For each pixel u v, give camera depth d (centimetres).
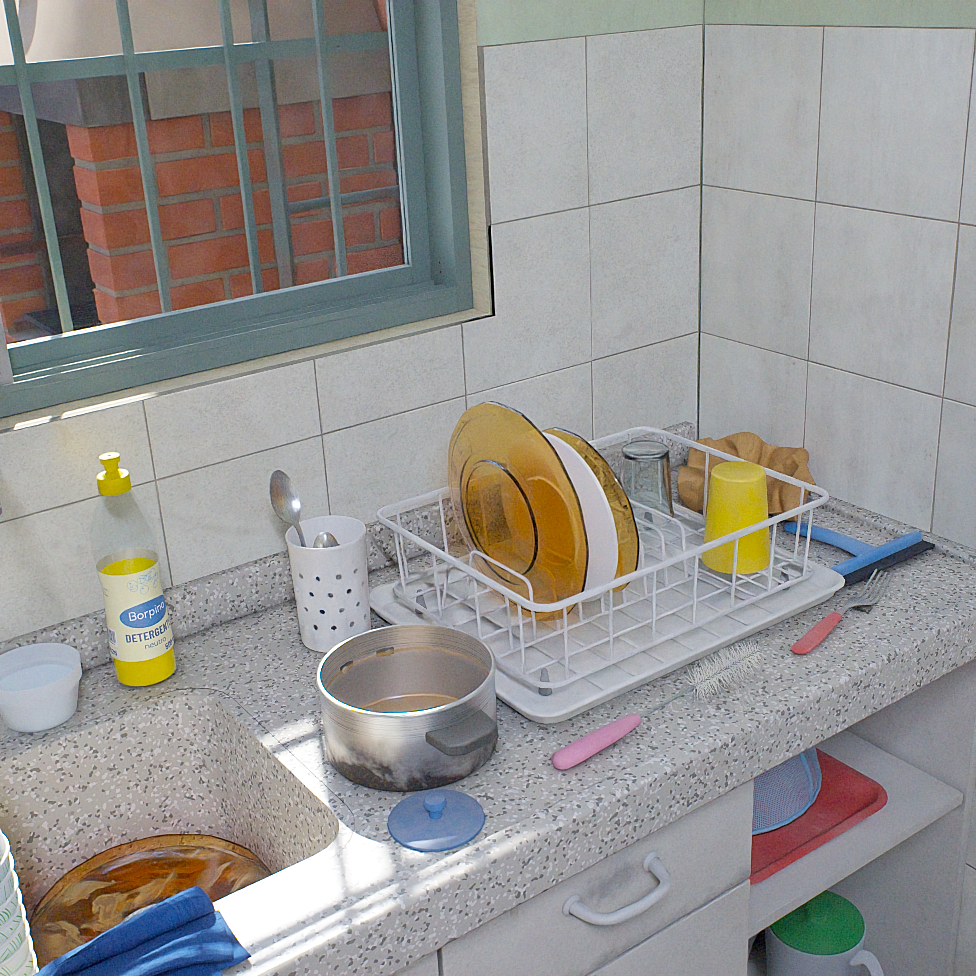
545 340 162.1
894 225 147.1
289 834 120.0
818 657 131.1
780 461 165.8
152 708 129.1
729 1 159.2
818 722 124.6
